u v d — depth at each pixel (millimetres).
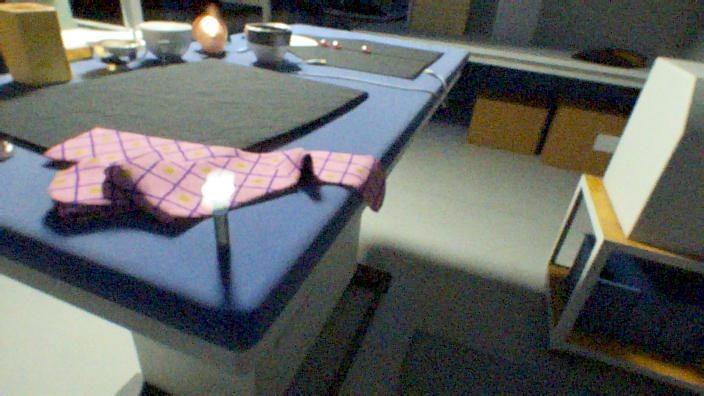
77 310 1385
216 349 322
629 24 2921
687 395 1303
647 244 1112
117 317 357
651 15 2854
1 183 385
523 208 2311
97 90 621
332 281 1317
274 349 970
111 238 328
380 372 1280
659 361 1278
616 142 2677
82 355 1235
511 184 2576
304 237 356
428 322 1484
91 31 1717
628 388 1308
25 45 613
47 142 455
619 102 4860
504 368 1324
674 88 1062
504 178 2646
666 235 1084
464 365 1321
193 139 490
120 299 302
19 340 1260
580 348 1301
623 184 1242
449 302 1585
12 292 1427
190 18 3259
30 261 327
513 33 2874
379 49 1218
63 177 372
